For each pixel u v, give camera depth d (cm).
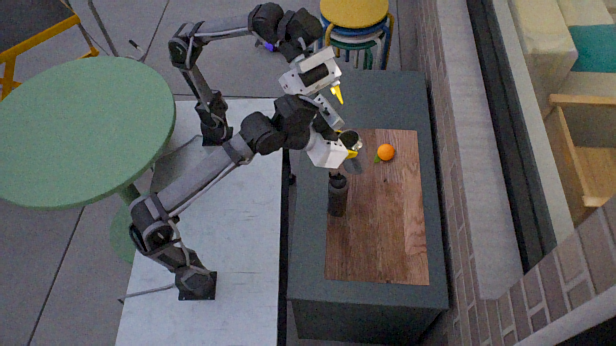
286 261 159.9
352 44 189.9
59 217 196.5
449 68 127.2
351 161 104.3
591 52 168.3
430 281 121.3
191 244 126.5
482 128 114.4
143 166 122.6
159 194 83.5
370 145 148.1
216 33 102.8
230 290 118.5
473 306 104.4
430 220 131.8
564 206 101.0
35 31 171.3
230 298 117.3
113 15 278.3
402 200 135.8
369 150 146.9
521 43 141.2
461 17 140.0
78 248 187.7
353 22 180.1
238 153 83.5
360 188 138.7
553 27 141.2
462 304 113.1
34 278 180.6
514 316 81.1
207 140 146.7
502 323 86.5
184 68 117.2
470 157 109.3
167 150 145.9
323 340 163.5
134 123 131.5
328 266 124.5
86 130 130.5
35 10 179.1
